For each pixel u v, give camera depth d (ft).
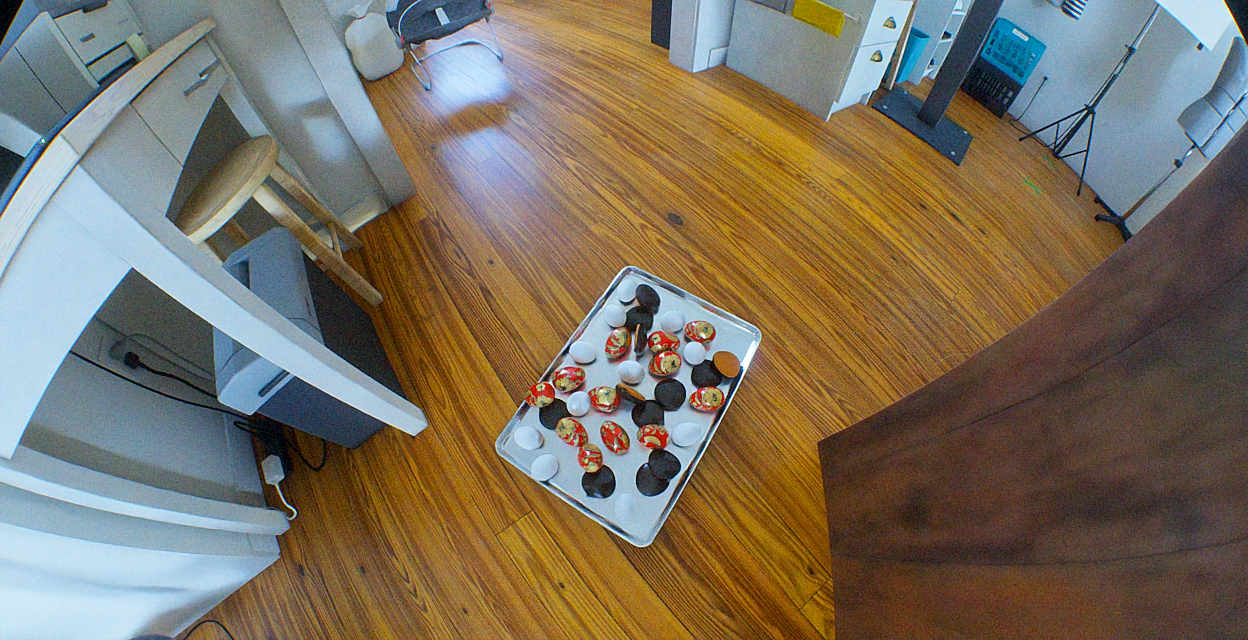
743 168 3.495
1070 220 3.505
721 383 2.509
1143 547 0.285
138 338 1.440
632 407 2.450
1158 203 2.762
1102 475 0.447
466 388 2.525
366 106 2.452
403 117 4.271
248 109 1.660
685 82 4.338
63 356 0.434
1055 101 3.946
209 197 1.505
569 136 3.772
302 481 2.190
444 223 3.242
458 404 2.474
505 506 2.176
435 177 3.568
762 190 3.349
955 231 3.192
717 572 1.981
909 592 1.120
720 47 4.401
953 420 1.038
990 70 4.323
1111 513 0.398
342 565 1.944
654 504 2.175
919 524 1.151
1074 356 0.567
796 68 3.794
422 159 3.744
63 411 0.665
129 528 0.851
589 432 2.382
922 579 1.064
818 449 2.100
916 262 2.980
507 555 2.041
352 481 2.213
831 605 1.832
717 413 2.412
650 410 2.360
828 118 3.949
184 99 0.847
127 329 1.346
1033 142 4.549
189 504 1.249
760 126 3.864
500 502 2.187
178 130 0.788
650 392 2.493
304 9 1.528
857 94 3.787
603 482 2.172
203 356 2.156
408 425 2.231
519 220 3.211
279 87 1.842
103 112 0.326
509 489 2.224
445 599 1.901
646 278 2.873
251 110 1.682
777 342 2.638
